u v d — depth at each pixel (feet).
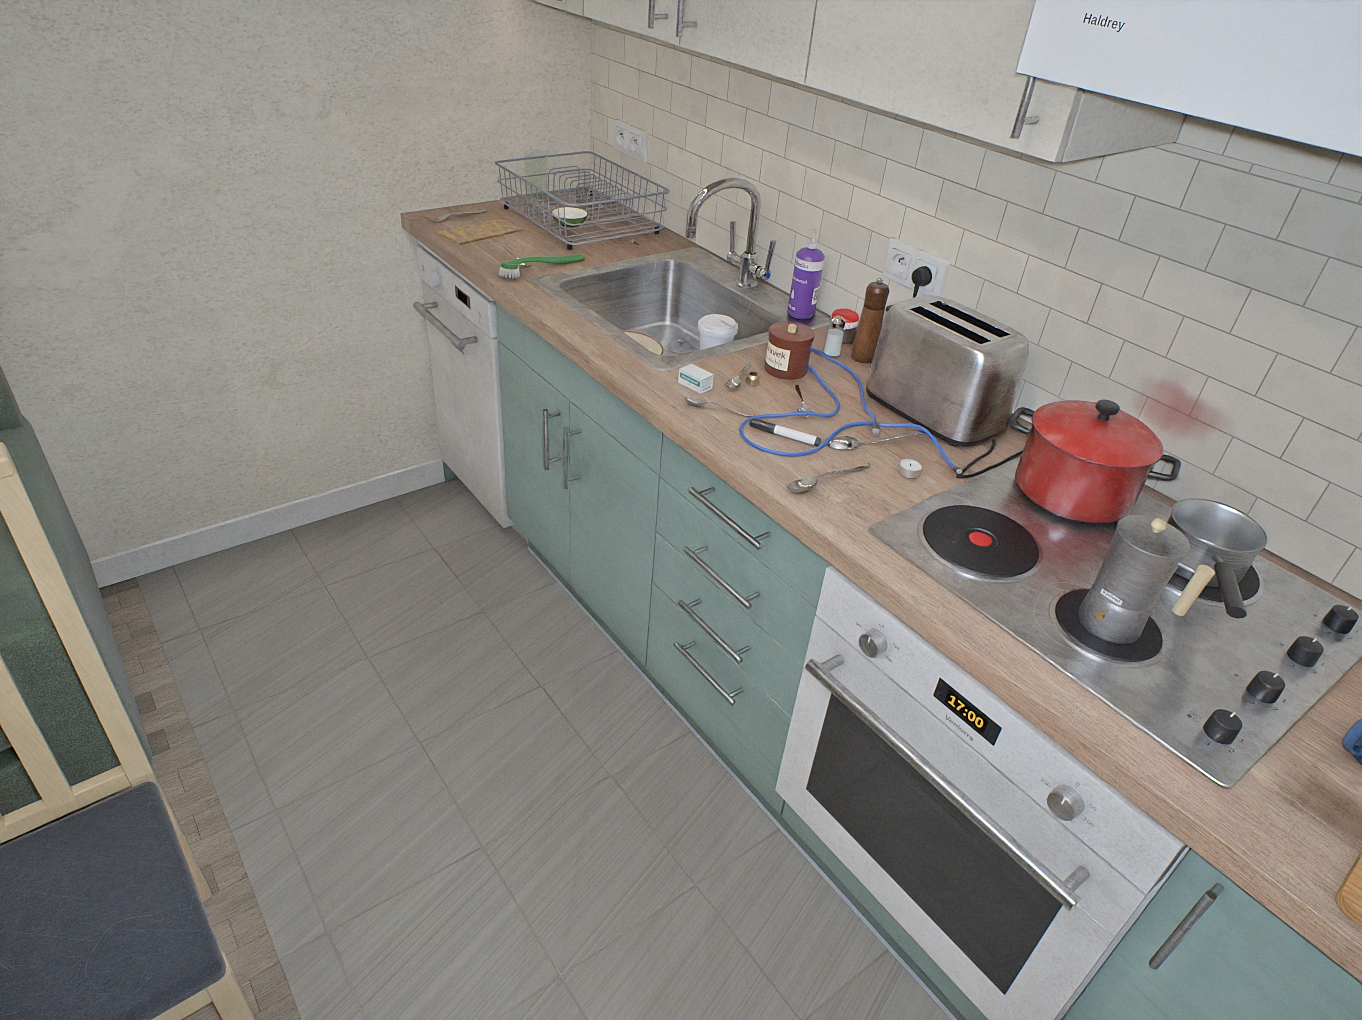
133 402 7.341
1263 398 4.456
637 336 7.341
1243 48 2.762
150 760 5.894
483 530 9.052
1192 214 4.454
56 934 4.038
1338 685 3.887
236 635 7.626
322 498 8.867
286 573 8.304
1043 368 5.407
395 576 8.387
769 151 6.708
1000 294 5.486
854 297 6.476
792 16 4.785
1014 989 4.377
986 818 3.902
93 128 6.218
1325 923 2.970
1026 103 3.745
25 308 6.535
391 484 9.284
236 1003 4.234
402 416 8.982
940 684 4.113
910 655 4.221
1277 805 3.335
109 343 6.999
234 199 6.998
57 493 6.625
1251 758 3.486
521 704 7.248
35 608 4.998
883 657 4.387
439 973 5.478
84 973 3.912
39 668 5.028
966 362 5.008
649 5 5.486
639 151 7.958
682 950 5.709
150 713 6.895
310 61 6.813
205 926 4.129
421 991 5.384
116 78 6.148
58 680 5.136
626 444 6.109
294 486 8.657
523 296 6.599
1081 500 4.592
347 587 8.216
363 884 5.904
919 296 5.553
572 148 8.555
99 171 6.370
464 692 7.305
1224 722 3.507
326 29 6.765
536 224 7.889
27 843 4.381
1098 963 4.137
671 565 6.133
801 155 6.458
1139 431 4.589
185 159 6.653
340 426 8.617
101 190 6.437
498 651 7.708
